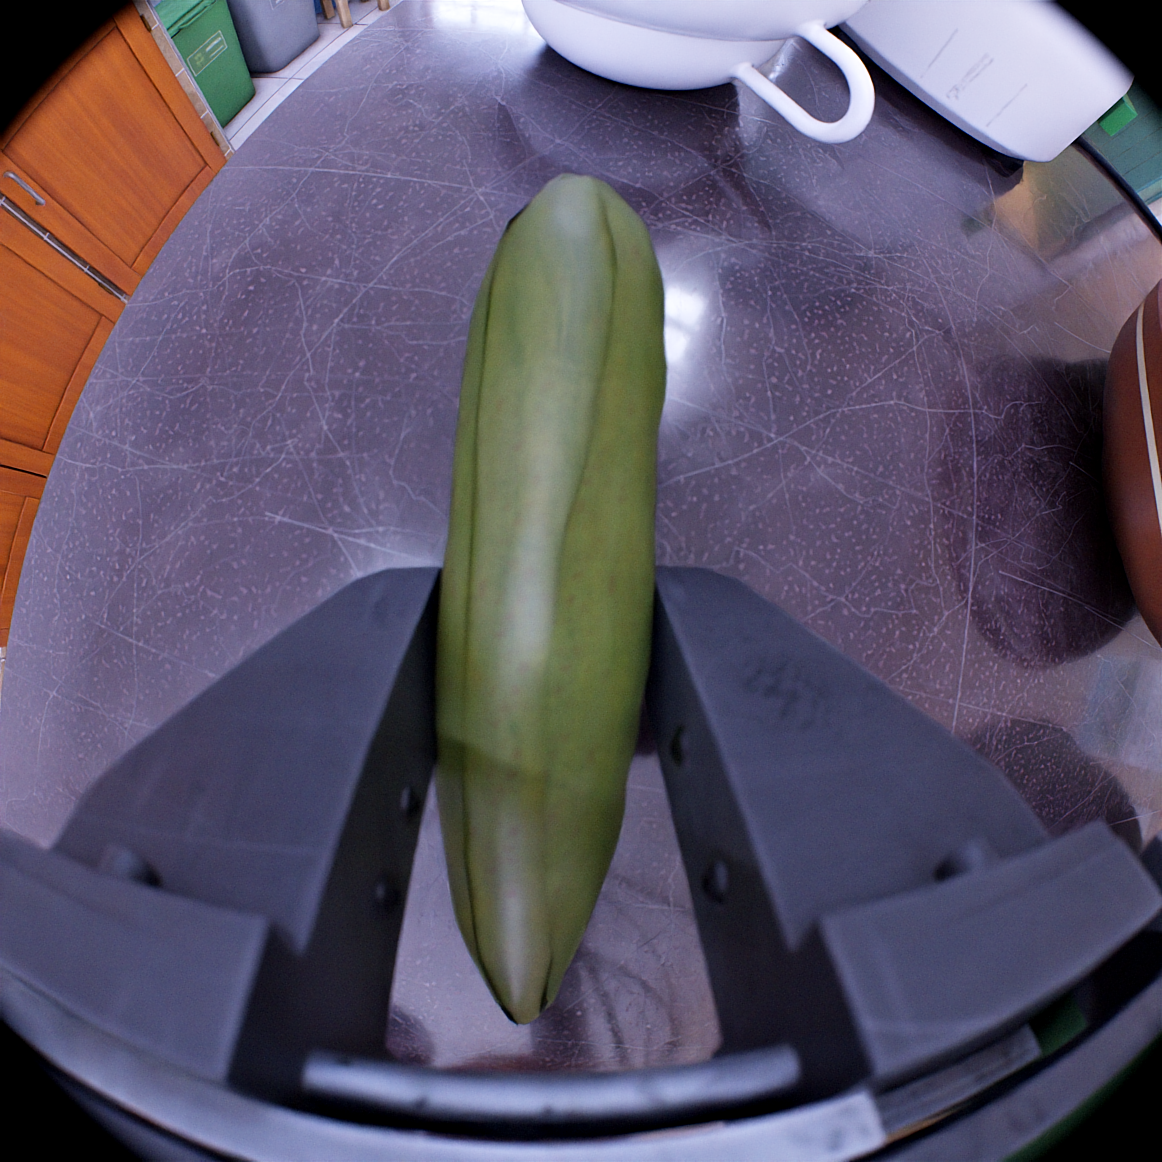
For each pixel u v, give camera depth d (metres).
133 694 0.097
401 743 0.065
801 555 0.116
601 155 0.113
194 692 0.099
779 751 0.054
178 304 0.099
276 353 0.103
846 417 0.119
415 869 0.105
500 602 0.074
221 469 0.101
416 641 0.076
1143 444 0.091
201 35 0.552
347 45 0.104
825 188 0.121
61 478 0.094
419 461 0.107
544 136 0.111
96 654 0.095
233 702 0.056
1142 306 0.090
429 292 0.107
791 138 0.121
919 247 0.125
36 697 0.091
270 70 0.878
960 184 0.130
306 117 0.103
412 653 0.073
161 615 0.098
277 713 0.056
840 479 0.118
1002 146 0.121
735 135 0.118
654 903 0.111
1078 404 0.133
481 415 0.075
